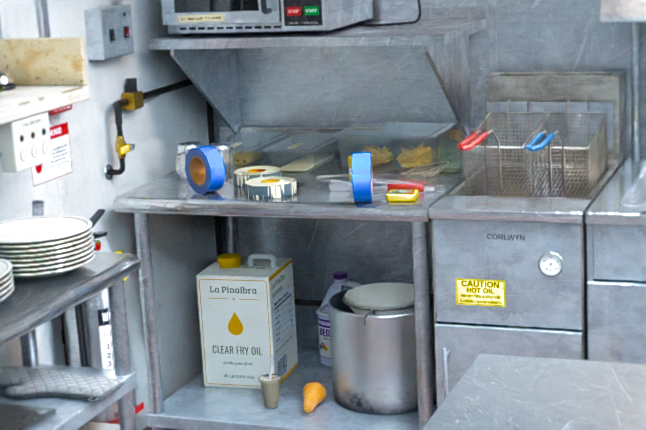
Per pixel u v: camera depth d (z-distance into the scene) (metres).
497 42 4.151
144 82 4.121
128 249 4.058
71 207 3.744
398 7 4.234
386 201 3.611
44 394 3.218
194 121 4.454
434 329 3.924
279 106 4.448
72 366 3.441
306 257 4.536
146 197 3.826
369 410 3.927
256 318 4.131
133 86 3.977
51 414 3.089
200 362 4.551
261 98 4.464
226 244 4.629
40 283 3.106
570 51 4.081
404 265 4.421
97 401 3.203
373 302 4.107
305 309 4.581
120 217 4.006
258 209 3.693
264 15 3.885
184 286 4.420
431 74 4.246
